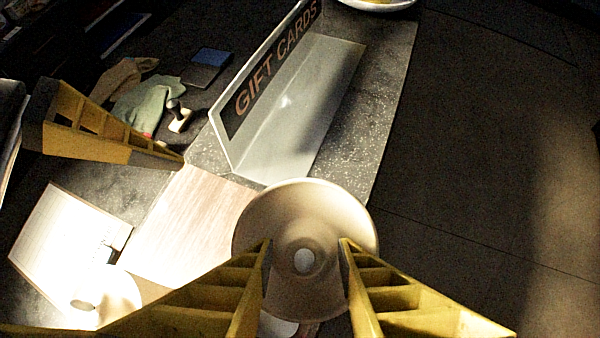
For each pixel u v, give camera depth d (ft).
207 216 1.151
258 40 2.636
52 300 1.461
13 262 1.582
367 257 0.371
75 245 1.658
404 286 0.279
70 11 4.359
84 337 0.269
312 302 0.482
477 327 0.203
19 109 0.374
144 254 1.074
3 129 0.318
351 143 1.310
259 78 1.148
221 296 0.281
